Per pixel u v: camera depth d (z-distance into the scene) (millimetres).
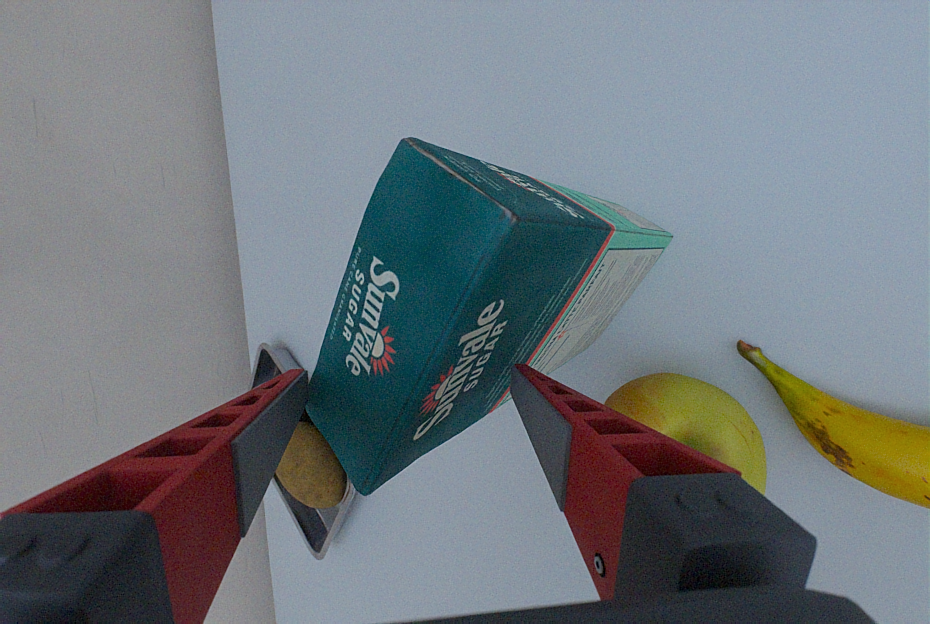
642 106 205
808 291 172
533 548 282
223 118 539
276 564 589
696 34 187
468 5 267
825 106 162
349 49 352
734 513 51
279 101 439
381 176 86
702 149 191
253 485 76
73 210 450
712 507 51
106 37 467
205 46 554
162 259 520
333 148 384
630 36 205
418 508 360
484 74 264
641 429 74
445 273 75
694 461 64
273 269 495
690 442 158
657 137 202
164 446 67
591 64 219
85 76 453
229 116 526
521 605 295
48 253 434
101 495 56
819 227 167
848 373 167
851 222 161
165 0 514
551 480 86
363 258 91
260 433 79
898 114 149
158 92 512
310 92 399
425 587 366
